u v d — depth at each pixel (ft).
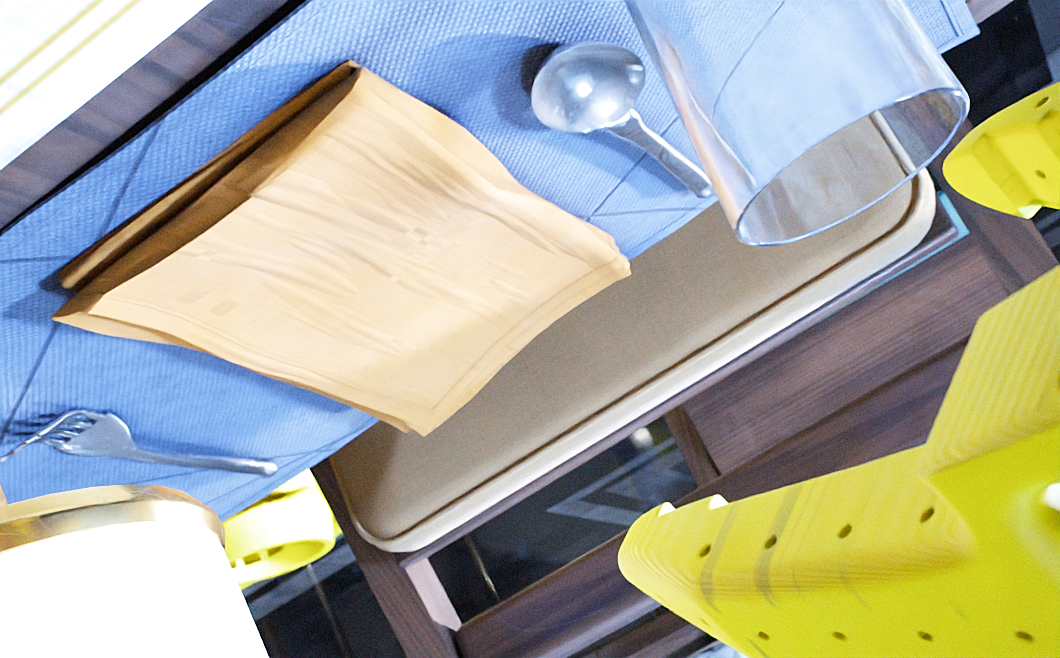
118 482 2.294
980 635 0.433
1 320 1.737
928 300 5.397
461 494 2.763
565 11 1.658
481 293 2.136
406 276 1.974
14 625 0.823
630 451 13.025
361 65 1.581
